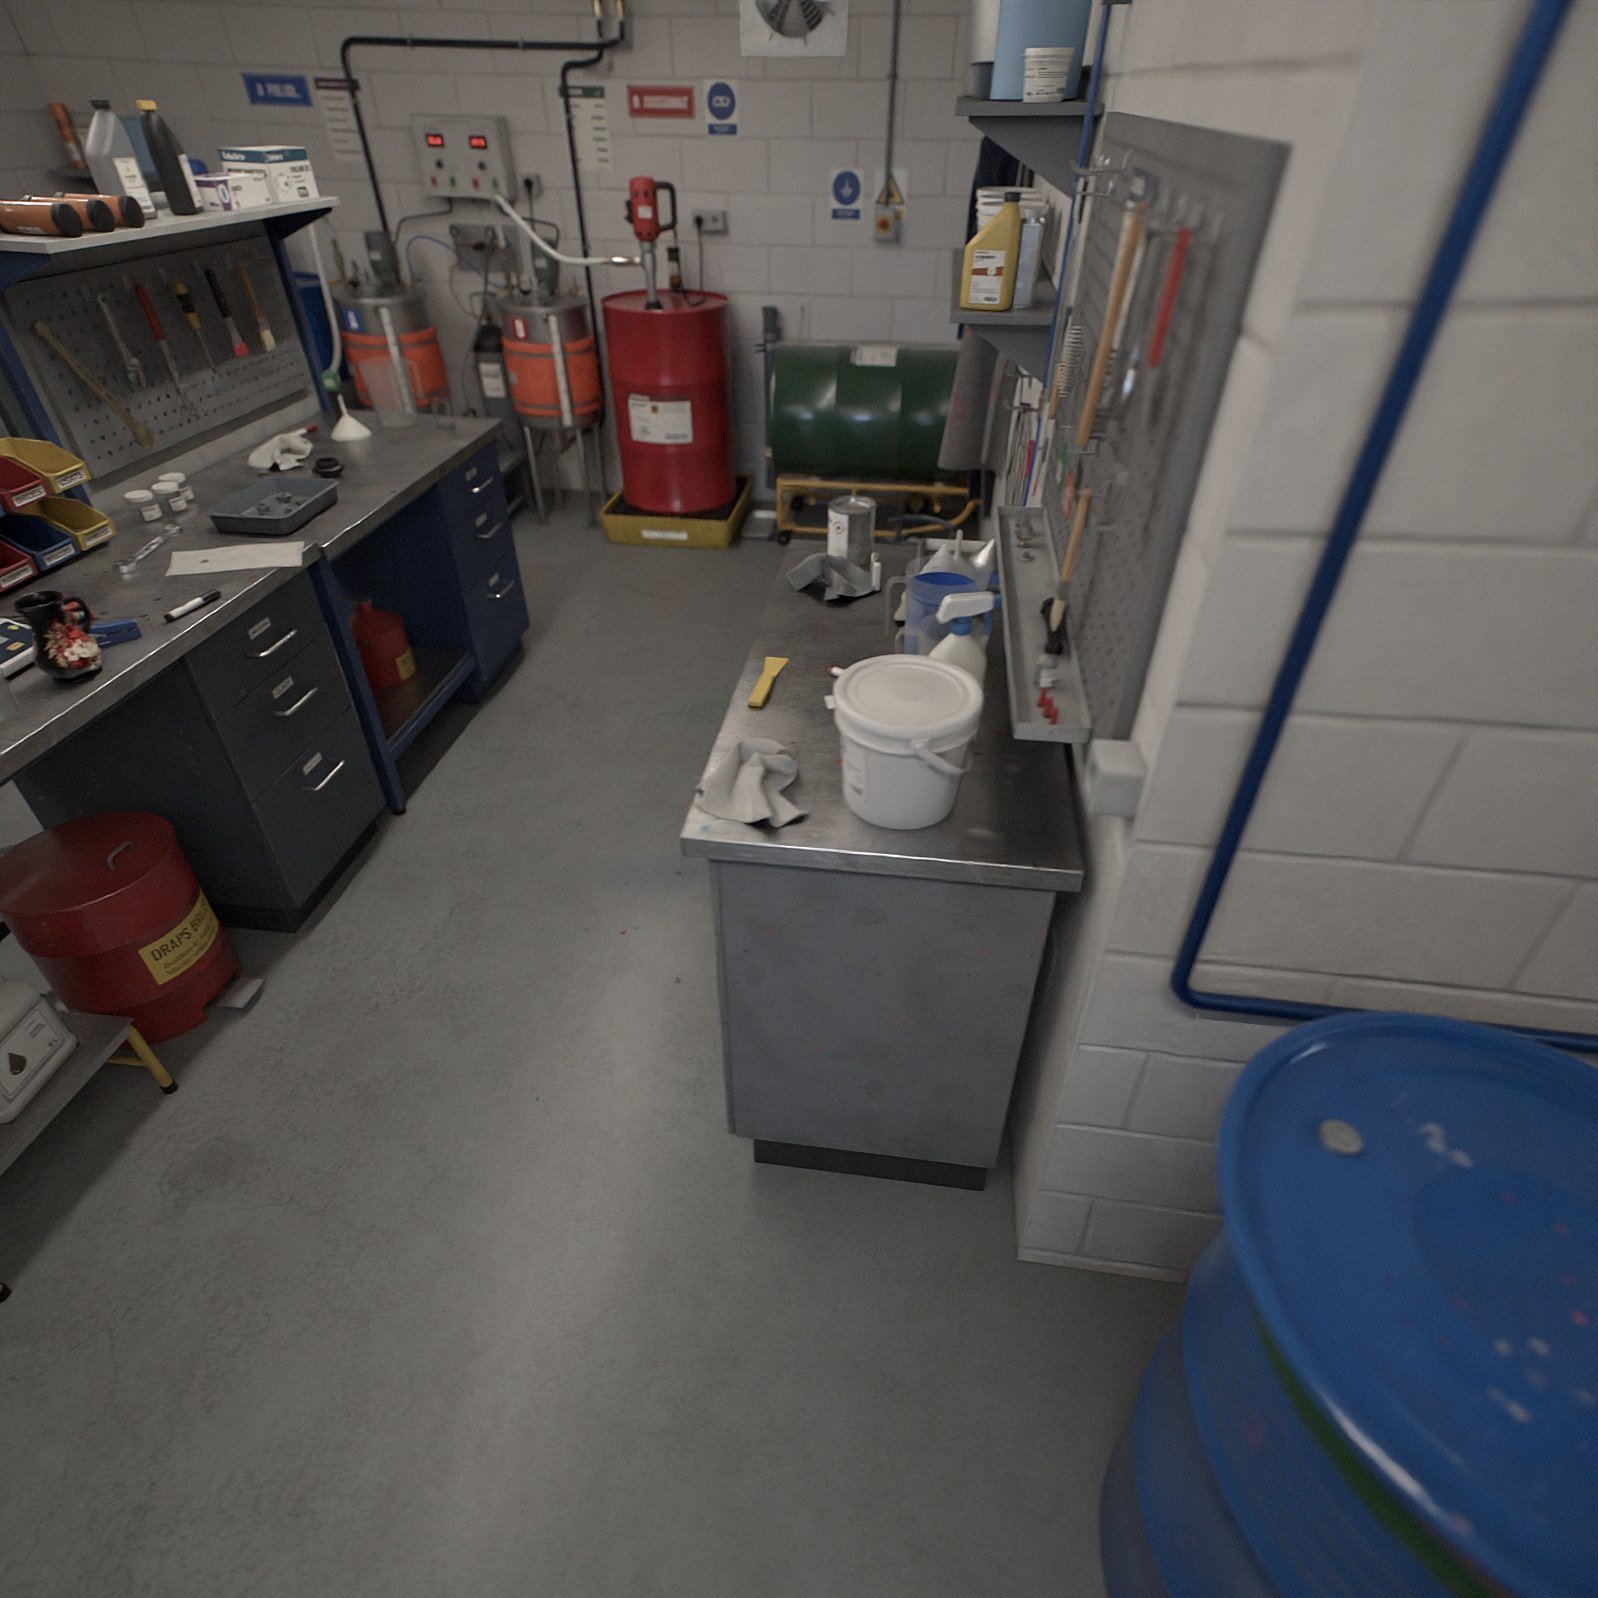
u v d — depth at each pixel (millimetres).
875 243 4389
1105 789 1161
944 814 1438
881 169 4219
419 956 2431
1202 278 1011
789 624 1979
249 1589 1431
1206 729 1074
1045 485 2136
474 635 3252
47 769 2233
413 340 4422
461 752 3183
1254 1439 967
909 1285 1768
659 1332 1702
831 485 4444
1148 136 1366
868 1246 1826
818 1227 1855
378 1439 1576
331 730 2493
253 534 2402
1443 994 1264
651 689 3528
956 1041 1636
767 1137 1887
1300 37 865
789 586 2133
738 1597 1416
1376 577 948
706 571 4405
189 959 2182
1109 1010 1368
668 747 3214
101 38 4358
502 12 4089
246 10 4216
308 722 2397
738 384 4835
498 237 4174
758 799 1433
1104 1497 1488
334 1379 1647
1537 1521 771
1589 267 782
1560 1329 886
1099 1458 1556
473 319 4826
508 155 4346
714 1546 1462
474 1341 1692
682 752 3189
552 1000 2314
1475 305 808
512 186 4405
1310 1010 1264
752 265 4509
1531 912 1166
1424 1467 795
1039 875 1362
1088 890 1417
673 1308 1734
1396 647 988
